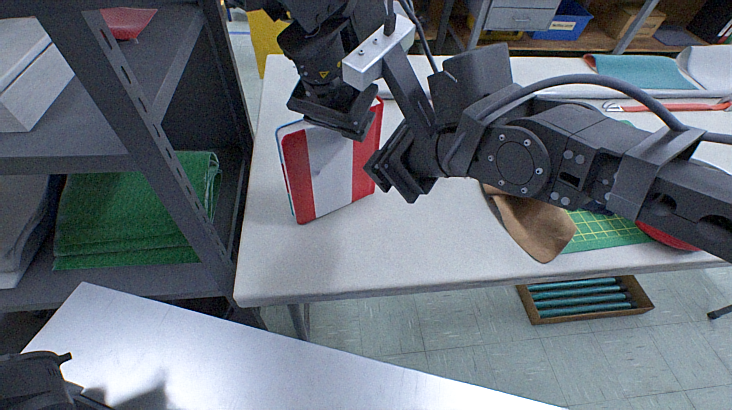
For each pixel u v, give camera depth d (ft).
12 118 1.376
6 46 1.470
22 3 0.582
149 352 1.788
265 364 1.790
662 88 3.217
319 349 1.857
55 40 1.017
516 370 3.820
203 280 2.523
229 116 3.143
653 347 4.089
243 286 1.686
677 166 0.650
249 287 1.684
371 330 4.005
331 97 1.247
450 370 3.777
